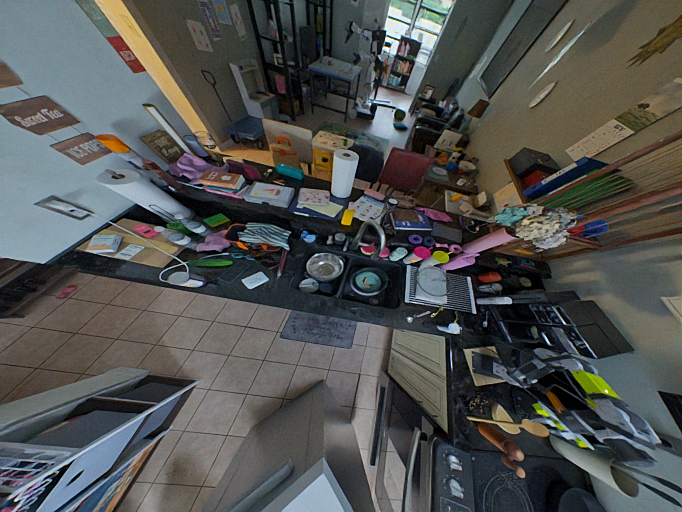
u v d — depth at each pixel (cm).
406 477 68.9
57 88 51.6
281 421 103.2
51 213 58.5
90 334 122.8
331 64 317.9
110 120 63.5
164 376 116.6
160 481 97.4
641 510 56.4
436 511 57.2
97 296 134.7
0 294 115.8
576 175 94.6
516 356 87.0
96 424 76.2
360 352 151.2
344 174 83.3
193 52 177.0
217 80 209.1
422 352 105.0
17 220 53.1
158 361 122.6
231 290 76.8
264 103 260.2
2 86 44.2
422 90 437.7
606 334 66.8
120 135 67.2
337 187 93.0
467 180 204.7
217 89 212.8
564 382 80.9
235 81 231.3
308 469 62.6
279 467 65.8
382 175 140.9
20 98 47.1
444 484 60.2
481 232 110.7
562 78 145.5
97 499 76.3
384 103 487.9
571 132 122.1
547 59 170.1
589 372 52.6
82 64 54.1
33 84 48.1
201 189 84.1
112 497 84.2
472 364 79.6
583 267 90.8
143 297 140.3
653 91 89.5
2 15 41.7
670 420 57.2
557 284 98.7
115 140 60.4
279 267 84.8
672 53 87.9
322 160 238.8
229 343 136.0
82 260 68.2
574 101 128.2
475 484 59.8
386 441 102.1
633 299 72.5
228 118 241.0
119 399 88.9
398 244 93.7
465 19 327.3
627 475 54.4
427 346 102.3
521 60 211.5
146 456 97.1
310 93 358.7
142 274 73.1
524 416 70.7
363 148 119.9
